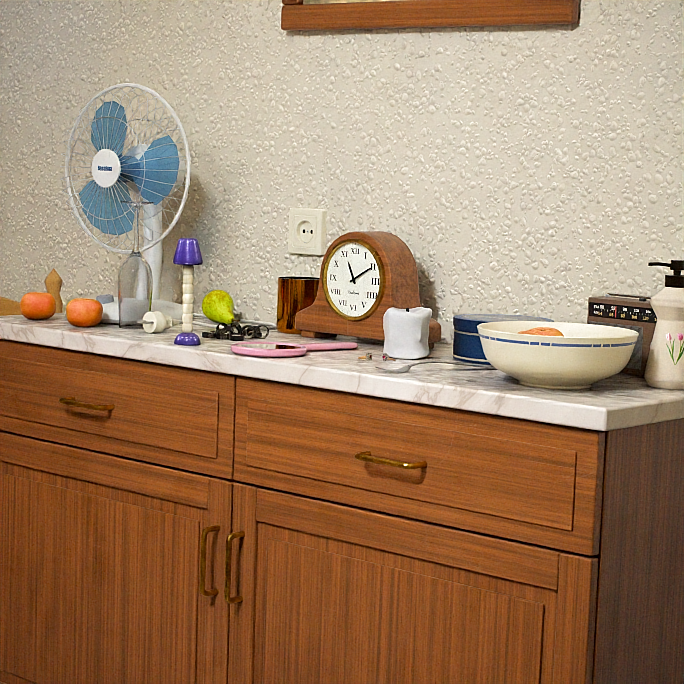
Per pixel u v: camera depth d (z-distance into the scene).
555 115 2.604
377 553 2.350
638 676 2.211
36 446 2.846
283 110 2.994
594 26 2.546
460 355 2.520
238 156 3.076
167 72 3.193
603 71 2.540
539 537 2.152
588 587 2.106
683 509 2.256
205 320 3.040
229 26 3.074
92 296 3.378
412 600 2.304
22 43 3.488
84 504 2.771
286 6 2.939
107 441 2.720
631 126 2.513
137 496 2.688
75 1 3.365
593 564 2.104
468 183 2.725
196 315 3.083
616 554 2.139
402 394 2.278
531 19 2.590
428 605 2.286
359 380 2.329
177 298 3.208
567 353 2.173
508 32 2.655
